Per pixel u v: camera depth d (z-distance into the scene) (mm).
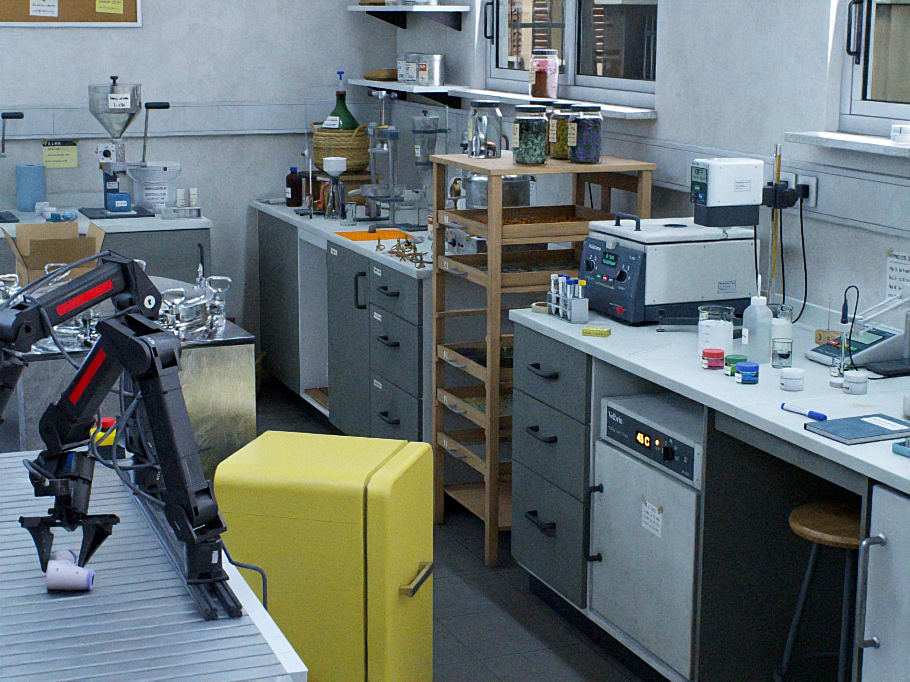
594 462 4513
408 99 7749
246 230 7746
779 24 4781
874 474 3243
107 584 2680
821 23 4585
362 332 6267
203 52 7510
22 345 2863
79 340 4143
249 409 4307
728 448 3940
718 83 5122
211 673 2332
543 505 4792
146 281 3021
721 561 3995
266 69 7635
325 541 3829
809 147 4682
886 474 3206
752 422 3656
